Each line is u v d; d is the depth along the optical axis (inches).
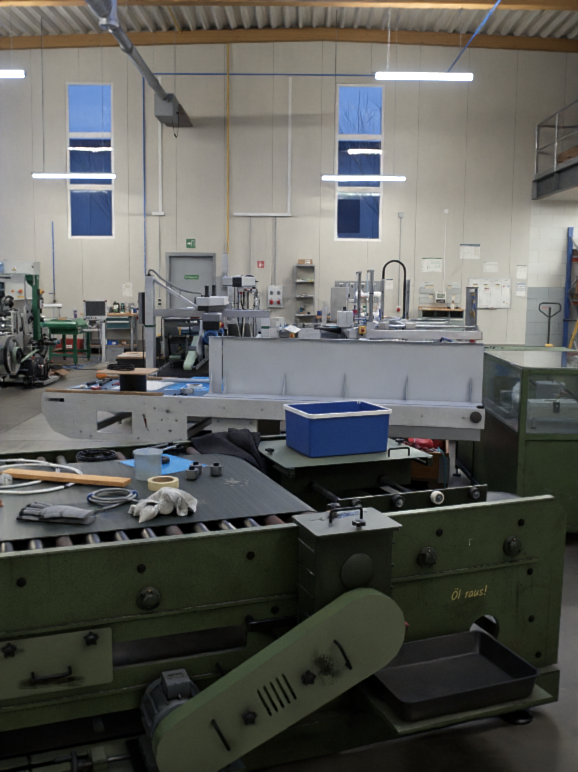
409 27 613.26
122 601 88.49
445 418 180.76
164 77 630.93
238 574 93.19
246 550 93.17
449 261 648.03
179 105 584.66
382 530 89.61
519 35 617.02
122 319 634.71
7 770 86.64
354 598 86.66
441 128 634.21
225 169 640.01
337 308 357.73
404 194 641.31
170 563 89.97
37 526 95.12
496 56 626.43
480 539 105.23
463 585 105.18
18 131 637.42
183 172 640.61
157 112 554.27
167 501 100.18
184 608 91.08
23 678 85.23
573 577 165.97
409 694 94.45
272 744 95.74
